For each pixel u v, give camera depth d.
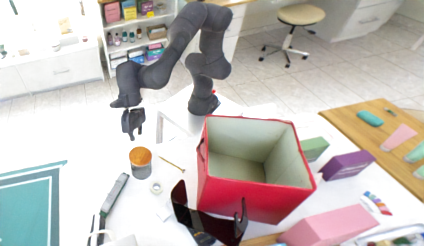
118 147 2.100
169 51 0.843
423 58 2.228
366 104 1.119
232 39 2.338
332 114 1.112
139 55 2.762
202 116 1.457
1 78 2.599
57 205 1.805
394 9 2.551
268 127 0.833
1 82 2.635
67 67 2.611
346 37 2.593
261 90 2.292
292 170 0.740
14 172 2.093
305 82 2.268
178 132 1.934
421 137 0.963
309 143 0.890
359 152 0.833
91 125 2.346
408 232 0.744
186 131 1.420
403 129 0.878
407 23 2.593
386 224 0.771
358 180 0.880
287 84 2.290
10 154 2.256
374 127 1.029
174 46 0.848
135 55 2.749
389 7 2.321
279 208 0.727
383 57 2.326
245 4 2.096
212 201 0.804
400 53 2.325
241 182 0.672
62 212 0.987
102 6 2.490
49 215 1.760
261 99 2.212
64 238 0.913
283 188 0.645
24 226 1.733
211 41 1.105
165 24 2.729
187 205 0.905
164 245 0.838
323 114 1.121
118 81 0.919
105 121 2.353
